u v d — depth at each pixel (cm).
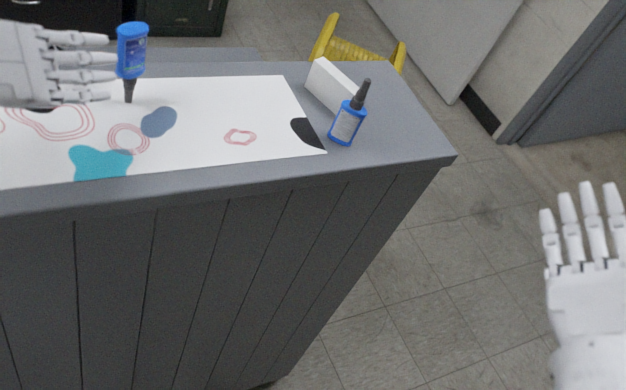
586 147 312.3
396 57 149.4
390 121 82.5
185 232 70.4
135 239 67.0
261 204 72.6
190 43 256.1
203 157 65.2
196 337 102.1
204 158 65.1
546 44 250.7
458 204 242.7
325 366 170.7
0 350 75.4
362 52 164.4
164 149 64.0
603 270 46.6
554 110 268.1
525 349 201.1
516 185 266.3
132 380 107.0
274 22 291.8
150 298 81.4
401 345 184.8
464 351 191.6
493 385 186.3
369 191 82.7
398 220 96.7
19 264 61.4
